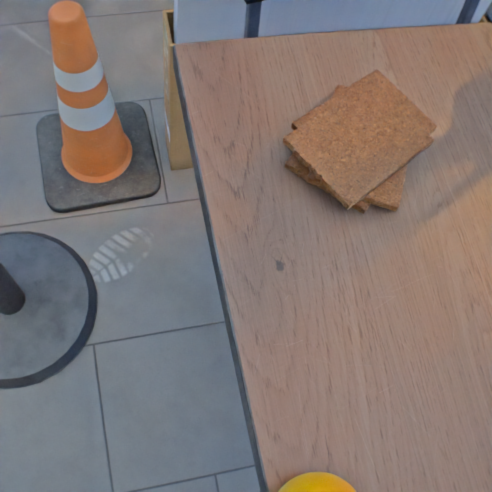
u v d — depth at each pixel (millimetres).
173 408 1126
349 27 1017
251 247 451
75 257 1204
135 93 1416
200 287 1233
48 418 1089
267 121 501
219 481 1081
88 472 1059
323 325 432
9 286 1026
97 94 1066
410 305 447
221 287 444
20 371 1092
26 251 1186
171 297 1217
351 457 396
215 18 929
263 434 395
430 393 421
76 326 1140
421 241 471
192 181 1335
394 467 396
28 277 1157
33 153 1316
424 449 403
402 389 419
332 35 552
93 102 1074
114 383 1131
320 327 431
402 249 466
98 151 1199
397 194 468
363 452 398
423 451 403
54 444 1071
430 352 433
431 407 416
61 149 1304
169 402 1129
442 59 557
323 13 970
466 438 410
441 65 554
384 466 396
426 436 407
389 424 408
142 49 1475
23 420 1082
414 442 405
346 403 410
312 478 340
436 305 450
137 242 1258
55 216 1259
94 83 1038
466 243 476
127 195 1276
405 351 431
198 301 1220
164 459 1085
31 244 1196
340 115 474
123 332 1175
